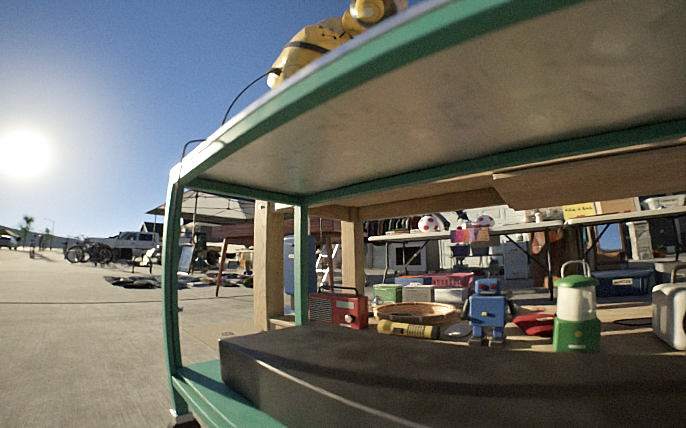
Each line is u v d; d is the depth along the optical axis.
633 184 0.546
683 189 0.564
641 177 0.479
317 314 0.918
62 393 0.462
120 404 0.490
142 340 1.036
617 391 0.154
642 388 0.145
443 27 0.145
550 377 0.217
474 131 0.349
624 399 0.140
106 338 0.972
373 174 0.563
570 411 0.149
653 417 0.107
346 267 1.483
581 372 0.209
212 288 3.287
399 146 0.415
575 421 0.134
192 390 0.382
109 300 1.853
